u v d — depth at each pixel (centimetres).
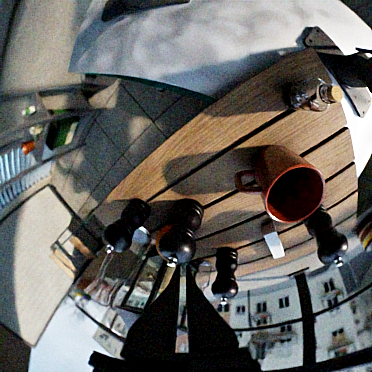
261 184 15.7
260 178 16.4
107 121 100.9
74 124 84.1
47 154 116.3
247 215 26.4
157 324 5.4
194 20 14.5
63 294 111.3
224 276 25.9
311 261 32.4
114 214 36.3
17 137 57.1
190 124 20.8
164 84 61.3
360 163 17.6
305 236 25.5
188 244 18.9
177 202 28.8
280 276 38.7
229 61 17.8
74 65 21.5
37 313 66.3
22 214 112.2
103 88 87.0
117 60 20.5
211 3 11.6
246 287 46.0
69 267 128.0
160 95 83.9
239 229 28.6
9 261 71.2
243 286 45.9
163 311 6.4
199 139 21.7
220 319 5.7
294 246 27.8
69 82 66.5
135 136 102.7
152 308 6.5
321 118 14.7
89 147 117.8
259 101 16.7
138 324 5.2
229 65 18.1
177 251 18.4
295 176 18.9
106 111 96.7
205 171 24.1
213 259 35.8
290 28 10.6
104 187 138.7
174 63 19.7
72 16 21.4
